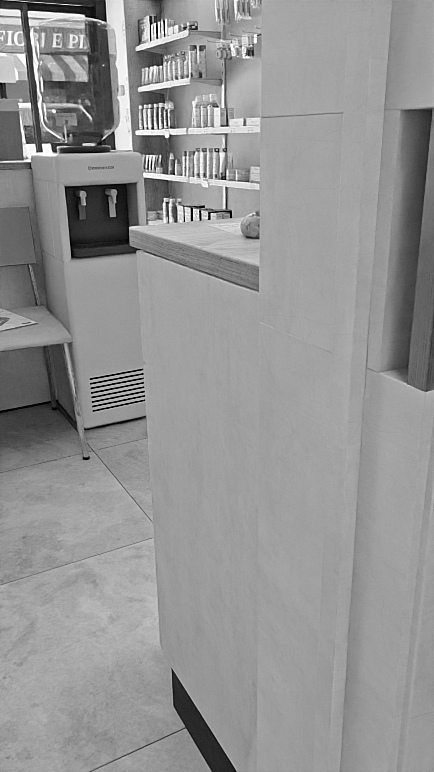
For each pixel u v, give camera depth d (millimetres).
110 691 1313
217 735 1085
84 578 1648
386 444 388
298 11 387
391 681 427
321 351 428
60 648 1425
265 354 491
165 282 932
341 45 360
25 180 2404
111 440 2393
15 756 1181
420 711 435
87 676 1350
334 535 432
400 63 326
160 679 1339
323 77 378
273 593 551
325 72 375
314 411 448
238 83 4324
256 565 841
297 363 455
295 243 431
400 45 324
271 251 458
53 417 2601
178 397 968
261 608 577
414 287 374
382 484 398
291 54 400
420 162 348
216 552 949
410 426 367
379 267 365
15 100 2365
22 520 1904
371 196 353
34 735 1221
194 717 1173
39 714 1265
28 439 2416
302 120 402
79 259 2245
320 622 469
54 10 5973
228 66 4393
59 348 2504
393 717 434
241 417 803
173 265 898
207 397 879
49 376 2589
